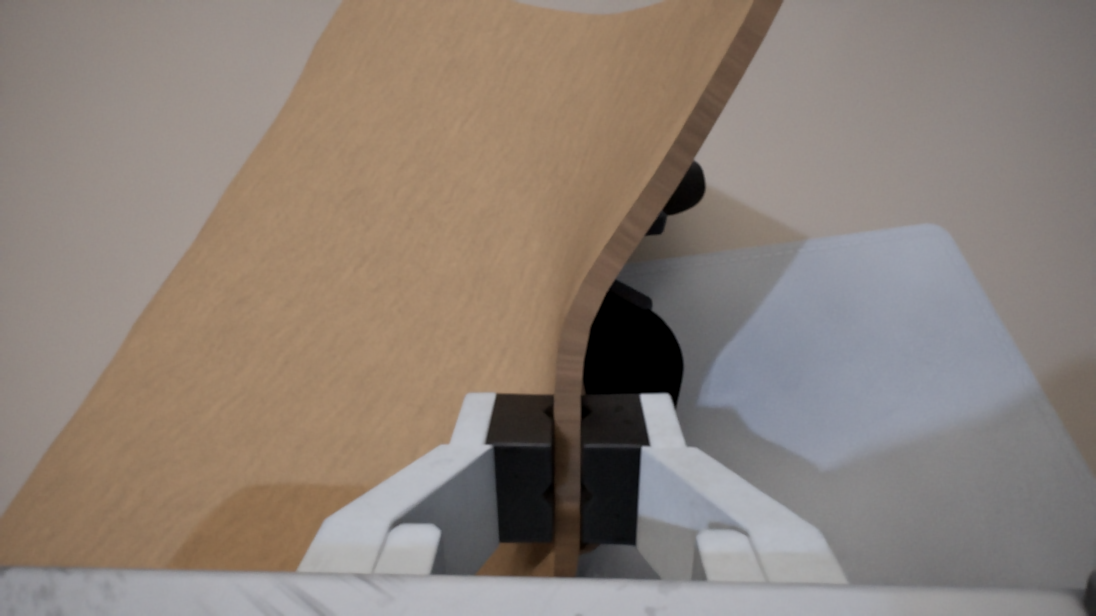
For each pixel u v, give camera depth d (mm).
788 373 175
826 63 245
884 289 189
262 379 128
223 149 219
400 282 134
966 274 192
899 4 264
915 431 167
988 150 223
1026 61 247
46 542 112
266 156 163
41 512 116
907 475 161
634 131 101
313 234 144
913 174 217
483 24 153
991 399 171
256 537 111
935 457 163
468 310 126
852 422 168
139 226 202
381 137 152
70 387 174
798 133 226
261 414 123
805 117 230
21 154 217
